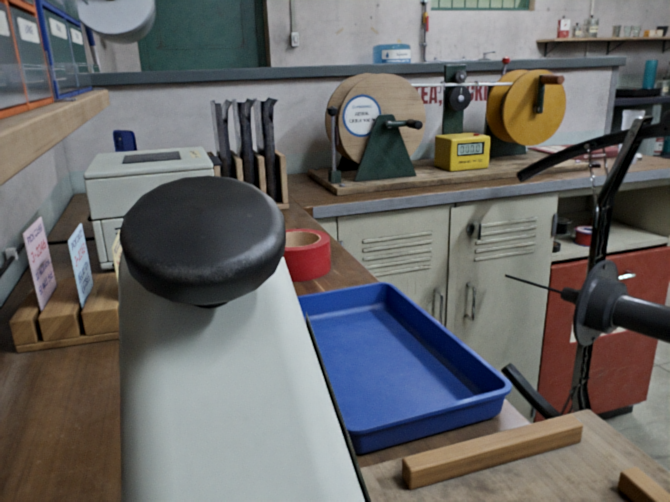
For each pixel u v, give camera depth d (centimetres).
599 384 164.6
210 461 14.6
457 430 44.4
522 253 139.3
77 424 46.6
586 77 172.6
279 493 14.1
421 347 57.0
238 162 108.5
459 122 144.5
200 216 16.6
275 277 20.3
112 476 40.5
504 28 407.5
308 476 14.6
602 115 179.1
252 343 17.7
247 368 16.9
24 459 42.6
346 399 48.6
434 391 49.4
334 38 370.8
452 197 126.1
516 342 148.6
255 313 18.7
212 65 368.7
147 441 15.0
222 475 14.3
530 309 146.5
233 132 143.7
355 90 124.8
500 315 143.8
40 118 29.4
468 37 400.8
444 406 42.3
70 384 52.6
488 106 147.1
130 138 119.4
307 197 124.0
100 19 141.8
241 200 17.6
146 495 14.0
